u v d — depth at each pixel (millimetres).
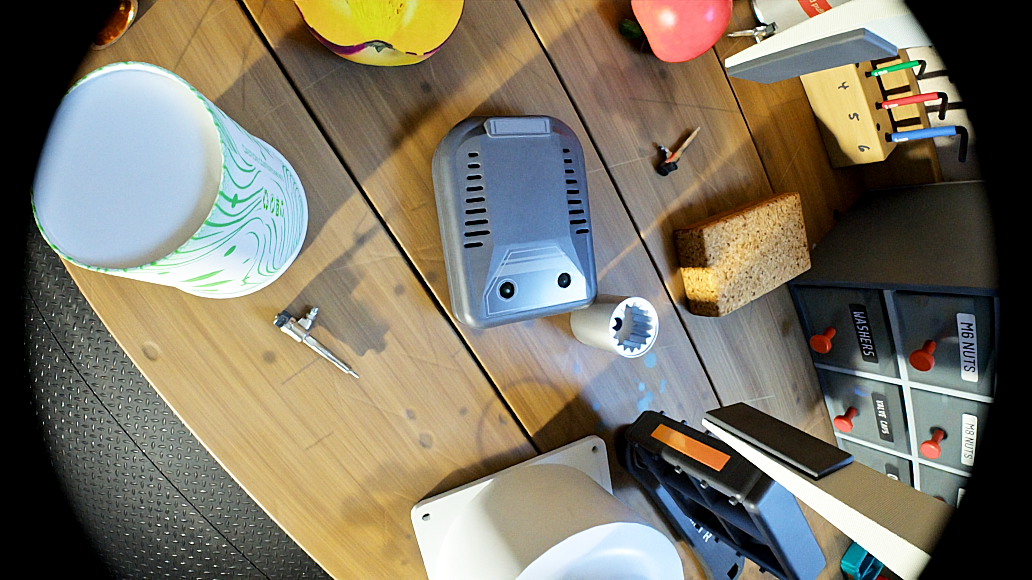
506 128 208
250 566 1003
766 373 345
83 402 838
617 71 269
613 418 287
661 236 291
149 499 905
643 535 207
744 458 181
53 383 806
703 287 284
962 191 291
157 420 908
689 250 283
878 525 65
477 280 212
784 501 172
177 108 99
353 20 175
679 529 305
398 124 221
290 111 200
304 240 207
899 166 349
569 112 258
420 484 239
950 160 322
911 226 301
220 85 187
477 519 228
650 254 290
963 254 241
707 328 314
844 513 71
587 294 238
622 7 267
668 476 248
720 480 181
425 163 227
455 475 246
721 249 275
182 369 190
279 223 162
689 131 295
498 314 218
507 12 238
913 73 309
